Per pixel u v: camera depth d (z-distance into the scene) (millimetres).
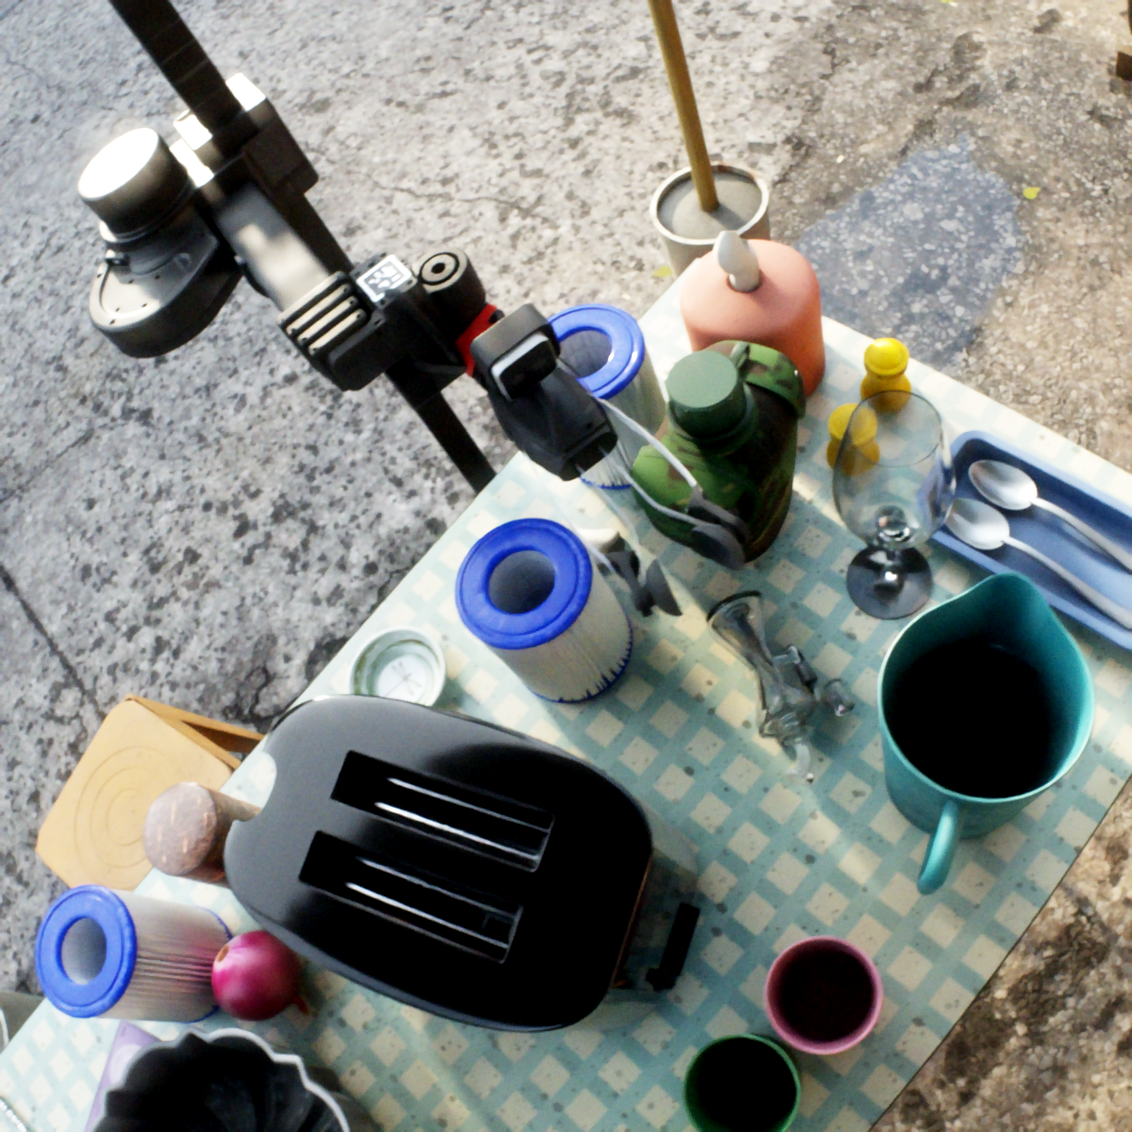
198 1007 736
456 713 601
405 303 599
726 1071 630
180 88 675
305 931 566
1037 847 634
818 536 783
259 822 607
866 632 738
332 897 569
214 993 704
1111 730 650
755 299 754
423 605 867
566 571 678
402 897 726
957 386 803
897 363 769
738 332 754
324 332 619
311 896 574
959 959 620
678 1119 628
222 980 695
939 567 742
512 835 735
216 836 697
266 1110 709
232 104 710
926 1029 607
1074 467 741
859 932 648
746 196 1679
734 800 714
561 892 532
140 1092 677
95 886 683
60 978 658
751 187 1688
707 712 749
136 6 604
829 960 642
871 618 741
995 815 533
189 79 673
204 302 712
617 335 754
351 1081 704
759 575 785
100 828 1217
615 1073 654
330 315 620
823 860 677
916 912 642
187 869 691
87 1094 758
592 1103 649
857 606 749
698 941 678
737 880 689
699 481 662
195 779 1204
